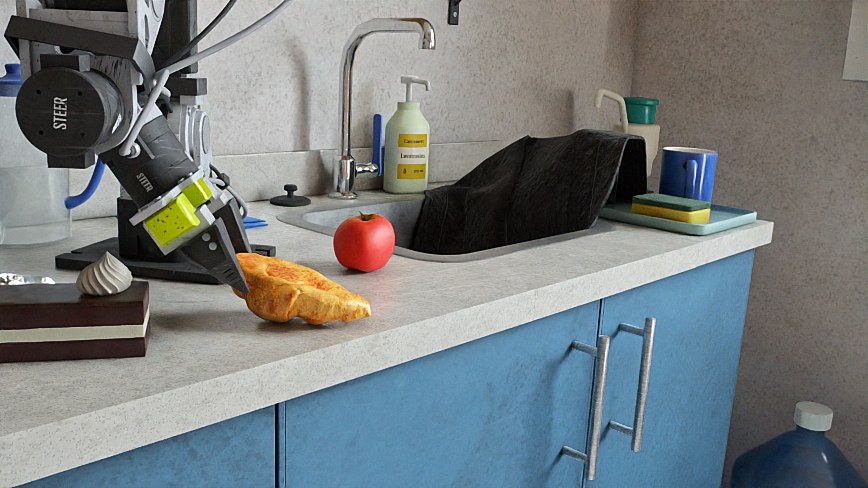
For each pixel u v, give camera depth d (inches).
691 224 41.34
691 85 69.57
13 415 17.48
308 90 47.27
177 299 26.49
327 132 48.91
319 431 24.29
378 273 31.04
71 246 32.93
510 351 30.88
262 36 44.27
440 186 54.32
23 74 20.42
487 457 31.12
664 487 44.43
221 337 23.11
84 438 17.87
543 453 34.14
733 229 43.81
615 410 38.25
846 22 60.01
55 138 19.38
